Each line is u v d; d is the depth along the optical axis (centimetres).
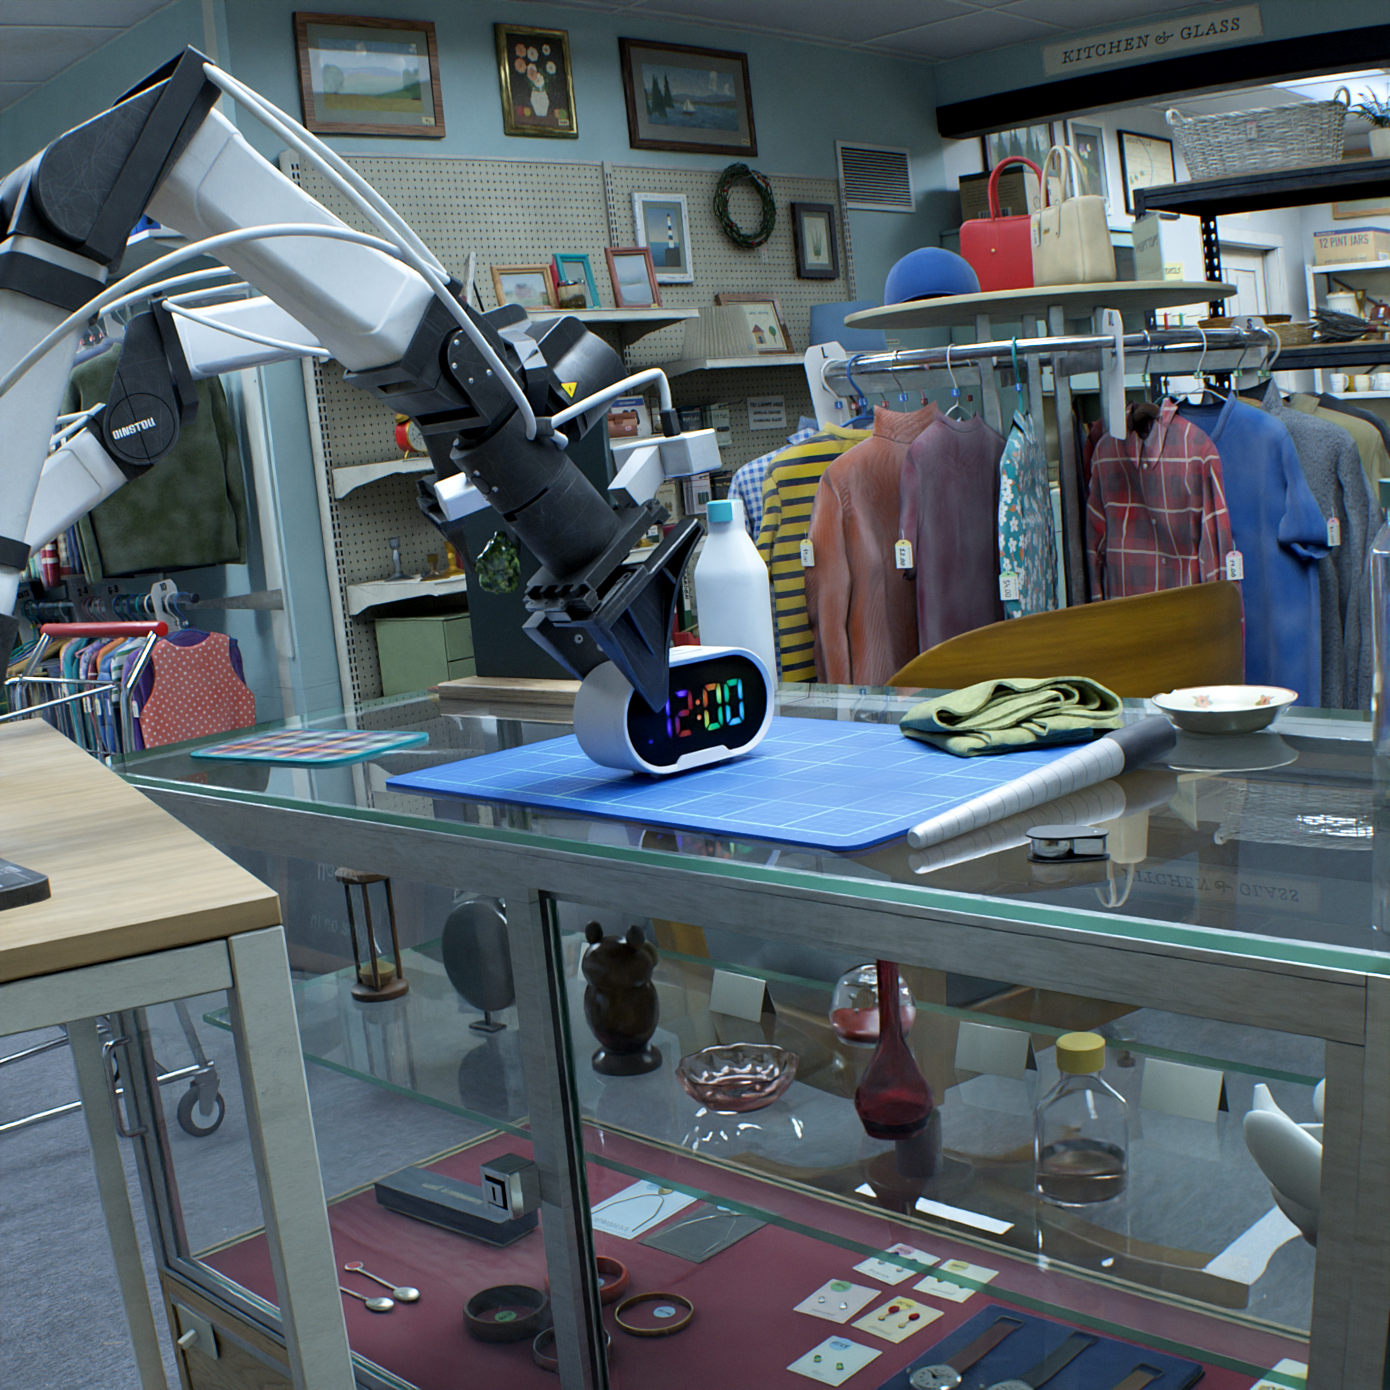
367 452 476.5
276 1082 79.0
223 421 464.4
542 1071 106.3
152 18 465.7
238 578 490.3
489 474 103.3
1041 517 283.6
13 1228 283.1
